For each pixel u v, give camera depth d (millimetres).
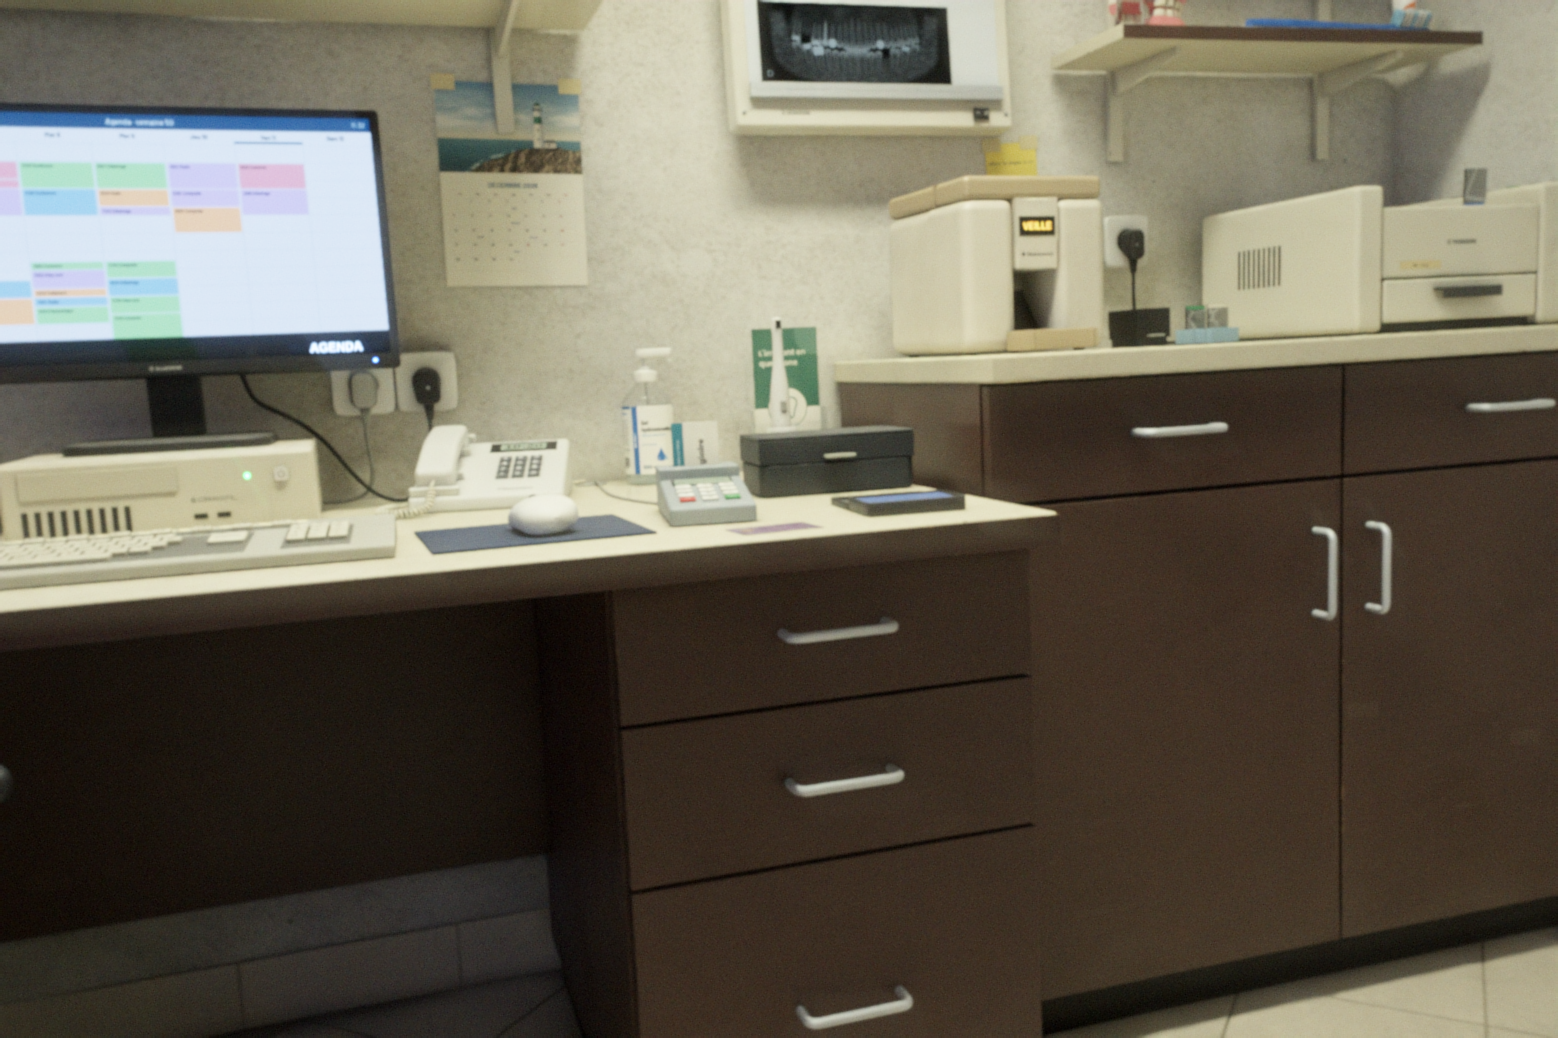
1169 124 2159
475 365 1861
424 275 1827
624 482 1900
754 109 1868
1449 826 1826
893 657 1328
